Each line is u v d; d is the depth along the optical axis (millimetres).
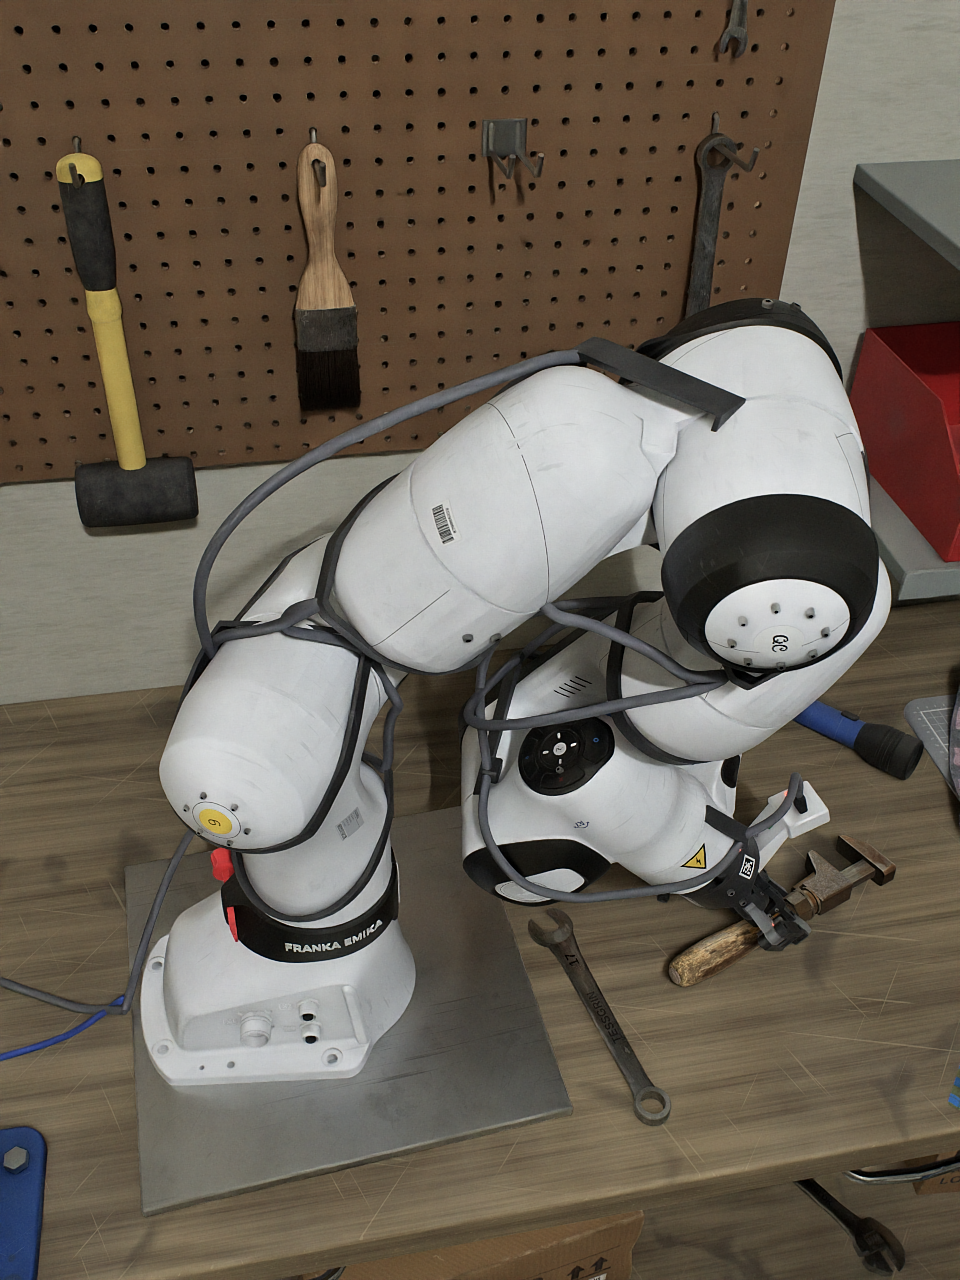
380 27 908
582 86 964
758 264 1093
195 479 1115
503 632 682
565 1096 938
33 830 1143
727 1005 1016
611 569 1321
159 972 1004
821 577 554
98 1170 896
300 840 735
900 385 1116
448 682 1315
